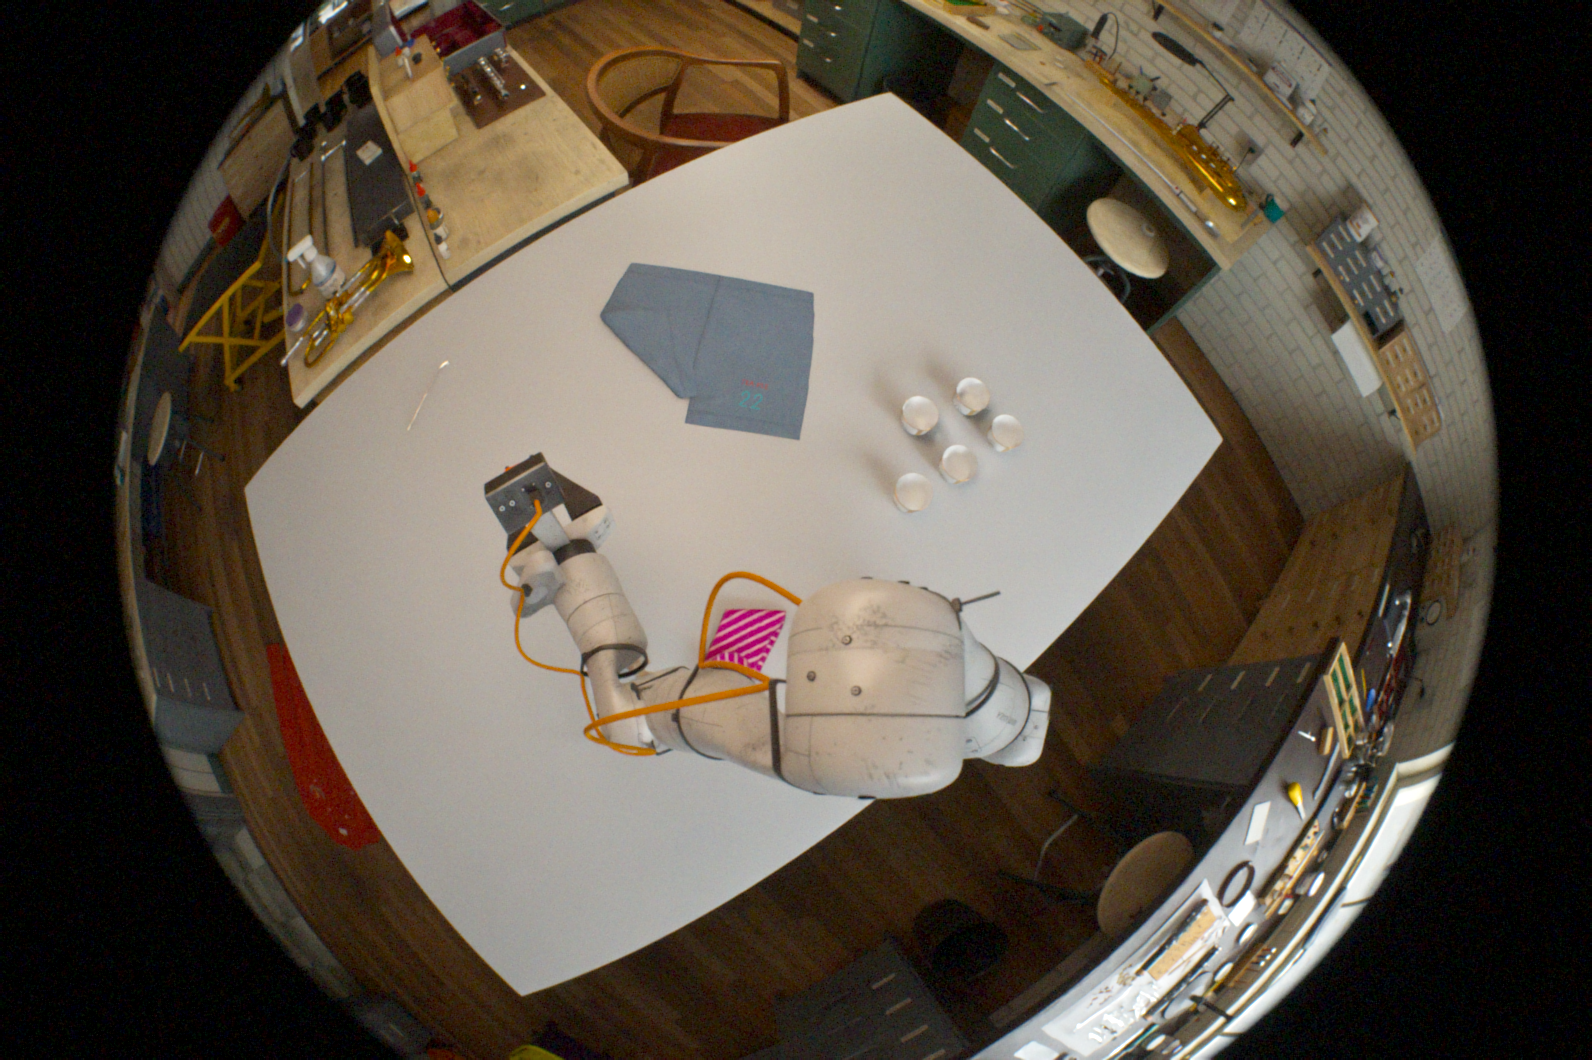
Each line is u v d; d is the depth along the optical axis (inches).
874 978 47.92
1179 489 42.14
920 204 46.61
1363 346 49.46
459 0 81.70
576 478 36.94
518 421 37.48
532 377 38.44
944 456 39.25
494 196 41.47
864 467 39.34
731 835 32.03
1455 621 31.14
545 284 40.57
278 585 31.42
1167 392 44.64
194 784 28.88
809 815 32.91
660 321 40.31
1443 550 40.06
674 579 35.99
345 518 33.89
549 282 40.65
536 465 19.58
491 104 44.56
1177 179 52.83
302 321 35.74
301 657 30.41
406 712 31.12
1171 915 30.39
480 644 33.26
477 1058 39.07
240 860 37.47
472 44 43.94
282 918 36.22
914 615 10.55
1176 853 43.72
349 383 36.58
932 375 41.86
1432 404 38.02
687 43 97.37
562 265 41.17
